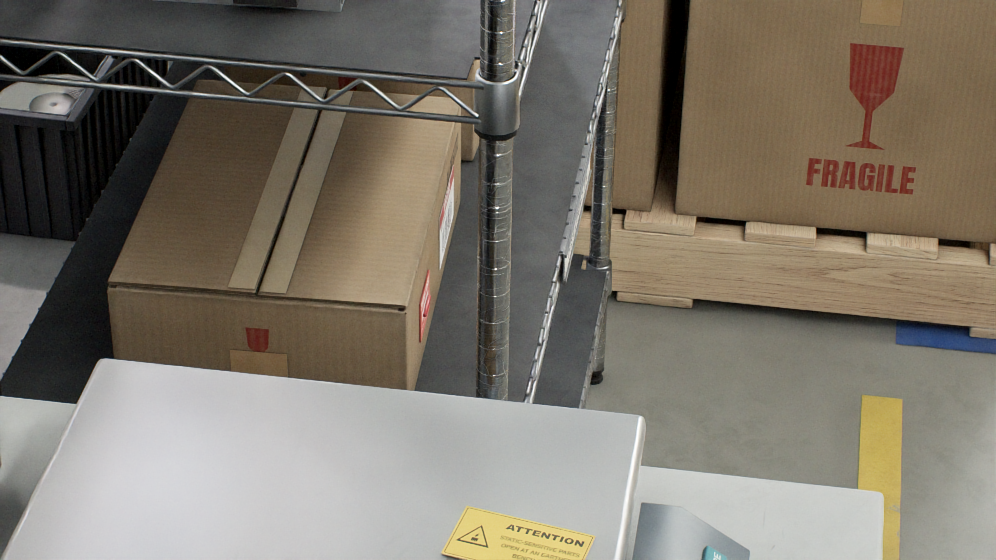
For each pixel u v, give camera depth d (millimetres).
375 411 1320
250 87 2185
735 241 3000
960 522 2730
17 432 1411
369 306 1911
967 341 3020
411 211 2018
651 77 2906
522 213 2231
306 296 1914
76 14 1750
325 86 2286
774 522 1354
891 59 2844
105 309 2093
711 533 1291
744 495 1374
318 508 1251
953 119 2878
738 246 3002
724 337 3020
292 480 1270
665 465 2806
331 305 1912
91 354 2038
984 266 2964
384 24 1745
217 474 1273
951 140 2895
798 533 1347
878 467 2809
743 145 2943
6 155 3112
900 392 2931
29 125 3064
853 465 2812
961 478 2796
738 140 2940
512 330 2077
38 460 1390
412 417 1316
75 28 1733
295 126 2126
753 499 1371
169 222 1997
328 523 1241
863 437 2855
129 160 2297
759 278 3025
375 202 2029
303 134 2114
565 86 2428
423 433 1305
